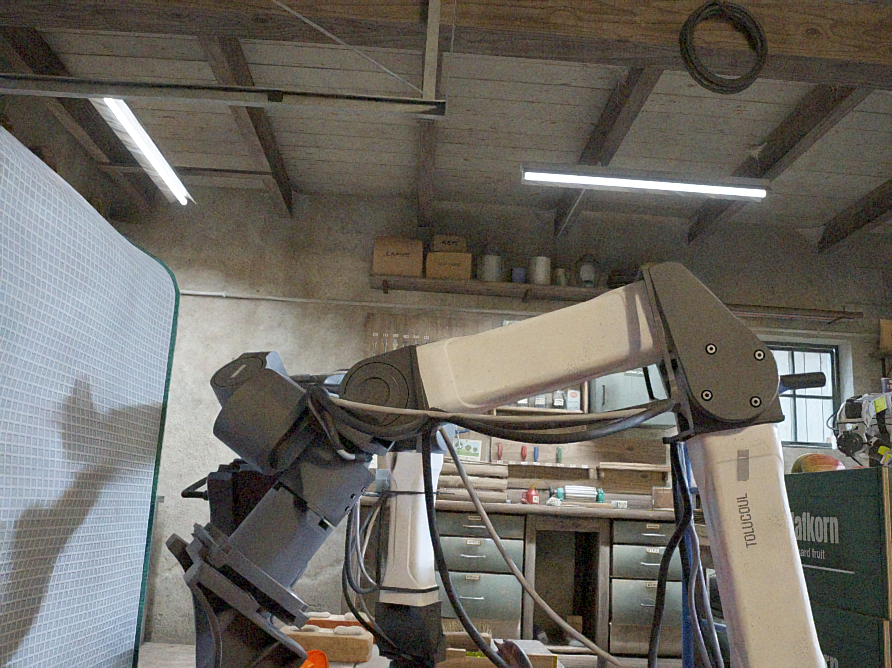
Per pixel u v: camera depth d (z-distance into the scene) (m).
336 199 4.927
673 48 2.505
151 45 3.354
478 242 4.914
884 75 2.571
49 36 3.309
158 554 4.430
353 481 0.578
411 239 4.650
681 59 2.563
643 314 0.562
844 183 4.356
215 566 0.518
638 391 4.527
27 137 3.762
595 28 2.474
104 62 3.503
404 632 0.982
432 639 0.991
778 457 0.535
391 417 0.568
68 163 4.226
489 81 3.521
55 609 0.699
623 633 3.865
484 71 3.444
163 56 3.438
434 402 0.567
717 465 0.537
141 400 0.888
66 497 0.696
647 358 0.571
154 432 0.932
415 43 2.560
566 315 0.578
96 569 0.776
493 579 3.868
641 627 3.875
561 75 3.442
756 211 4.840
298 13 2.333
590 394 4.629
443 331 4.750
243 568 0.532
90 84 2.241
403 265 4.611
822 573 0.920
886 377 4.721
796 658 0.507
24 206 0.611
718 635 4.135
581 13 2.483
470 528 3.914
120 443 0.822
